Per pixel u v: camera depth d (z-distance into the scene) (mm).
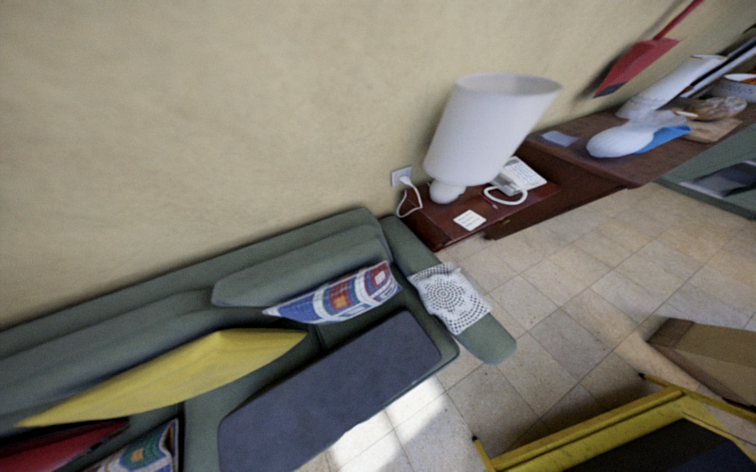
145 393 317
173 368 322
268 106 235
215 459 432
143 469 415
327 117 283
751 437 686
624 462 550
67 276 337
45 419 284
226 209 361
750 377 643
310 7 177
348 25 200
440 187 489
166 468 418
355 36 211
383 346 492
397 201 709
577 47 386
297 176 365
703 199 1463
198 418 483
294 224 525
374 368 462
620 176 496
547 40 336
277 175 341
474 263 1163
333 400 426
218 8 155
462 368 832
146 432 467
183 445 462
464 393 779
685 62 567
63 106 165
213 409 493
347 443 697
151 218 306
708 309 966
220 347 352
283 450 379
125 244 330
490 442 691
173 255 415
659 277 1081
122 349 310
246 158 285
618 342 882
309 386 443
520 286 1064
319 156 344
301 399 428
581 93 578
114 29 143
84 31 139
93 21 137
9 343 334
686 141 603
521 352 865
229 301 356
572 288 1051
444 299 518
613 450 586
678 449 550
